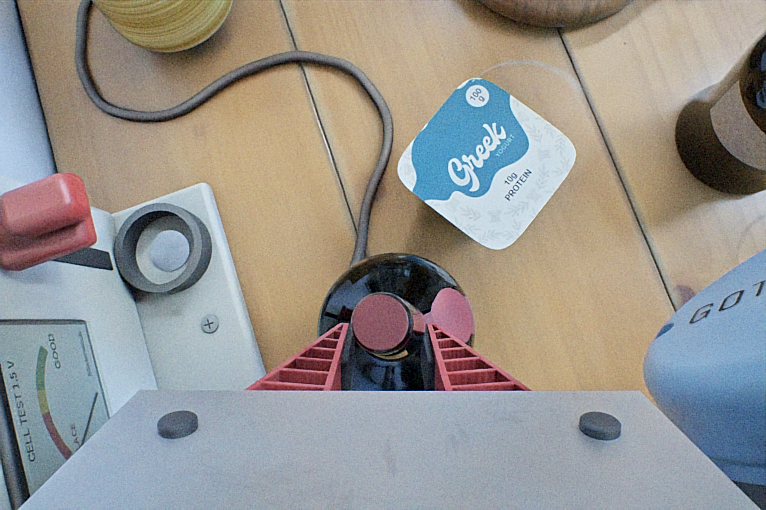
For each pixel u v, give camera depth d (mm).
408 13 307
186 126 307
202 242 271
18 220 174
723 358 98
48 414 186
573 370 275
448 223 289
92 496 67
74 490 68
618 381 273
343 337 168
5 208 175
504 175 238
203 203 288
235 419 86
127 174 306
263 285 292
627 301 277
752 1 294
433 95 299
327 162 298
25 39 330
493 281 284
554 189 237
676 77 291
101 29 319
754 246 277
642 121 289
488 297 283
